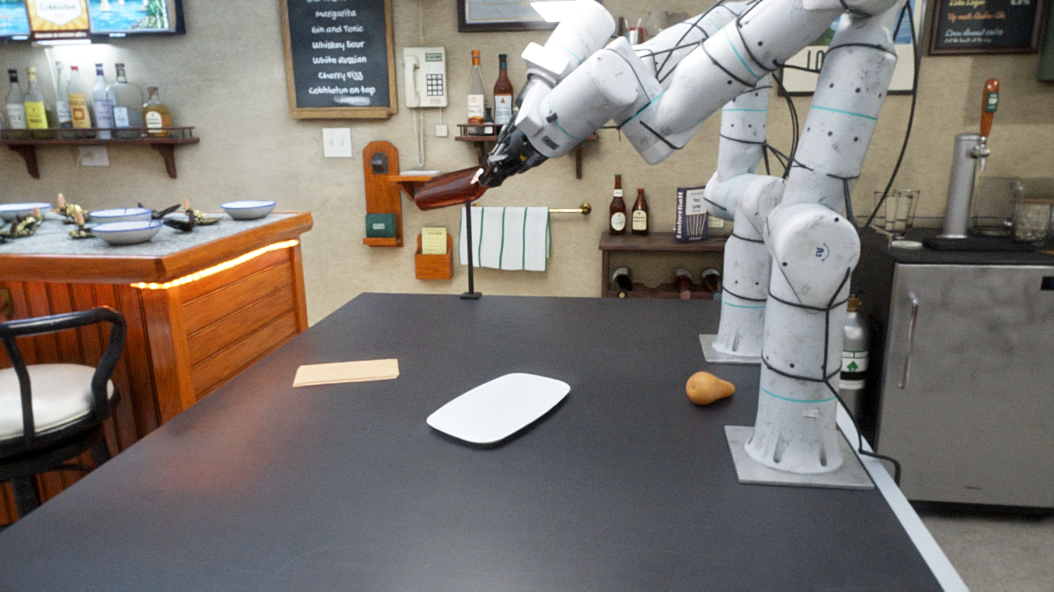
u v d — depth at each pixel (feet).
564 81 3.935
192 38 9.827
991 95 7.483
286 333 7.027
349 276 10.397
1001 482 7.683
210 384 5.773
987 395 7.471
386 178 9.895
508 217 9.624
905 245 7.793
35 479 5.486
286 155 10.066
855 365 7.808
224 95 9.968
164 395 5.346
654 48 4.586
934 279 7.250
